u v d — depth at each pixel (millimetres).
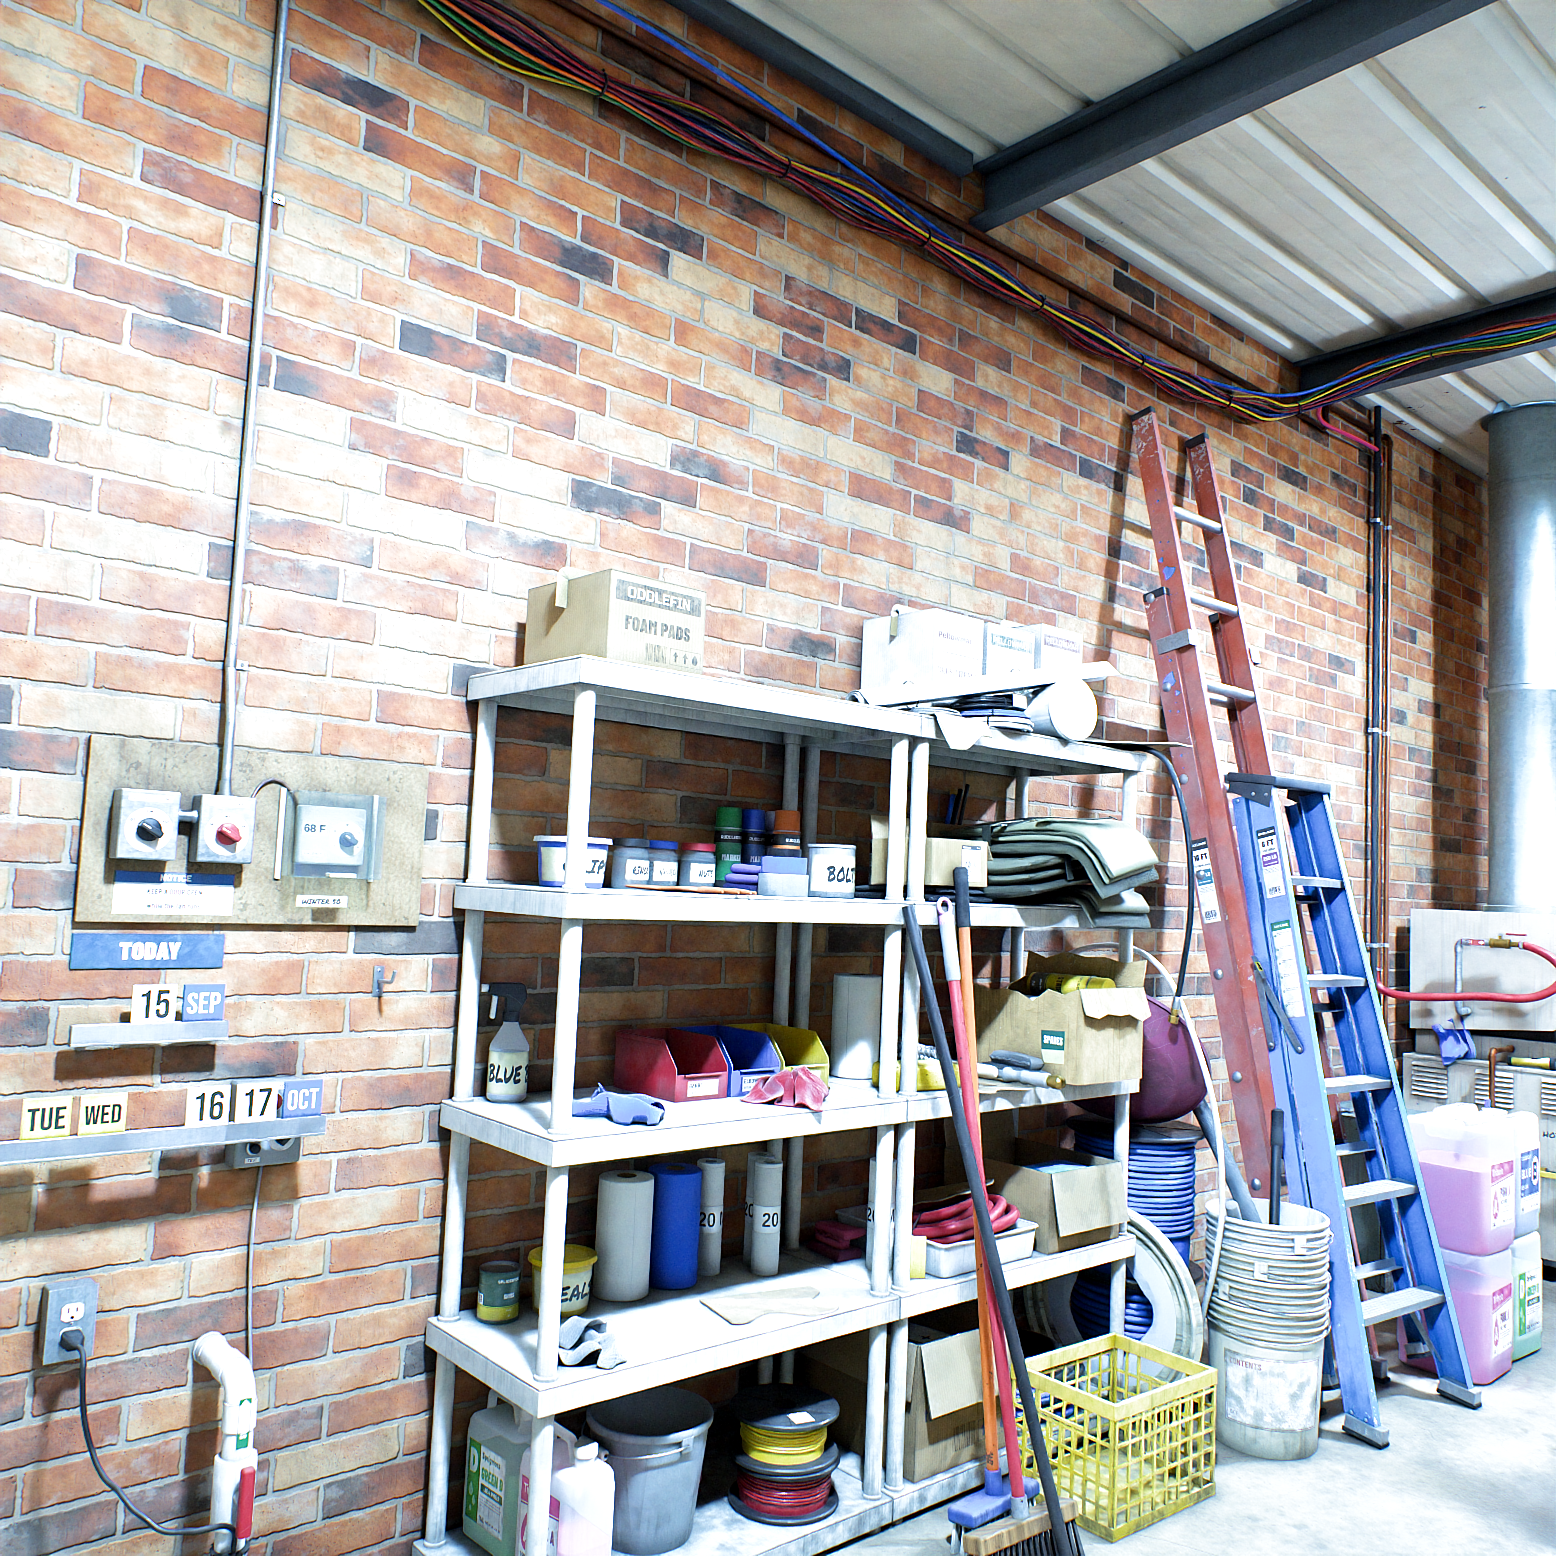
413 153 2647
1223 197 3998
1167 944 4397
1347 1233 3516
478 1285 2586
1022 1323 3824
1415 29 2887
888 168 3593
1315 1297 3293
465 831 2678
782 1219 3218
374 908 2526
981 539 3810
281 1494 2390
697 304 3128
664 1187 2831
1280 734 4958
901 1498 2832
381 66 2607
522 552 2787
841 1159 3358
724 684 2571
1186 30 3191
